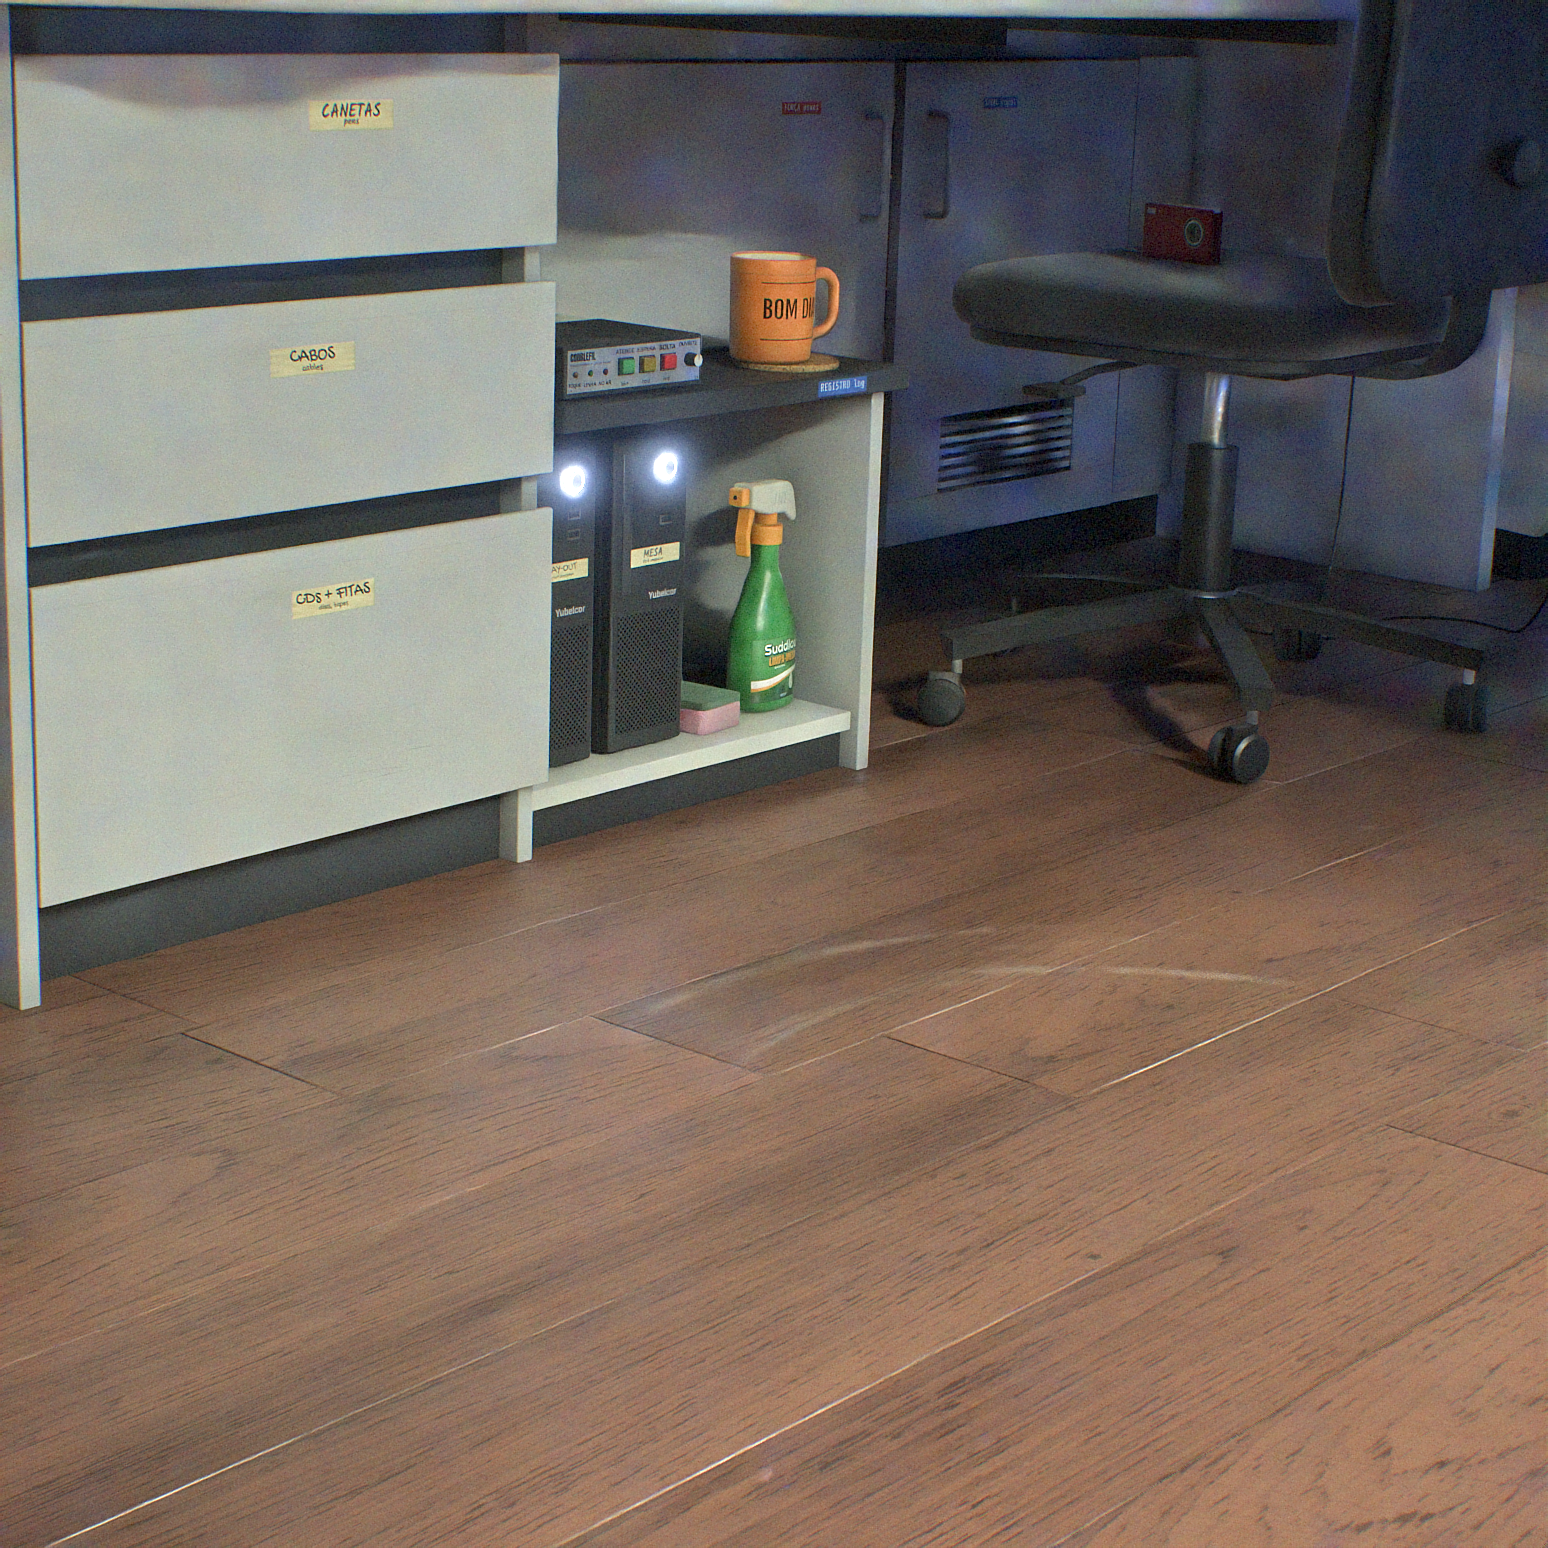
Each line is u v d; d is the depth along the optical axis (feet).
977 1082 7.200
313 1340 5.765
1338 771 10.096
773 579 9.747
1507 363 12.877
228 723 7.764
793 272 9.211
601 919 8.301
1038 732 10.465
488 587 8.370
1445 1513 5.272
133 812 7.588
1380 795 9.821
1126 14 9.368
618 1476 5.295
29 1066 7.090
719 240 11.366
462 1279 6.048
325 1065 7.161
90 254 7.164
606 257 10.932
